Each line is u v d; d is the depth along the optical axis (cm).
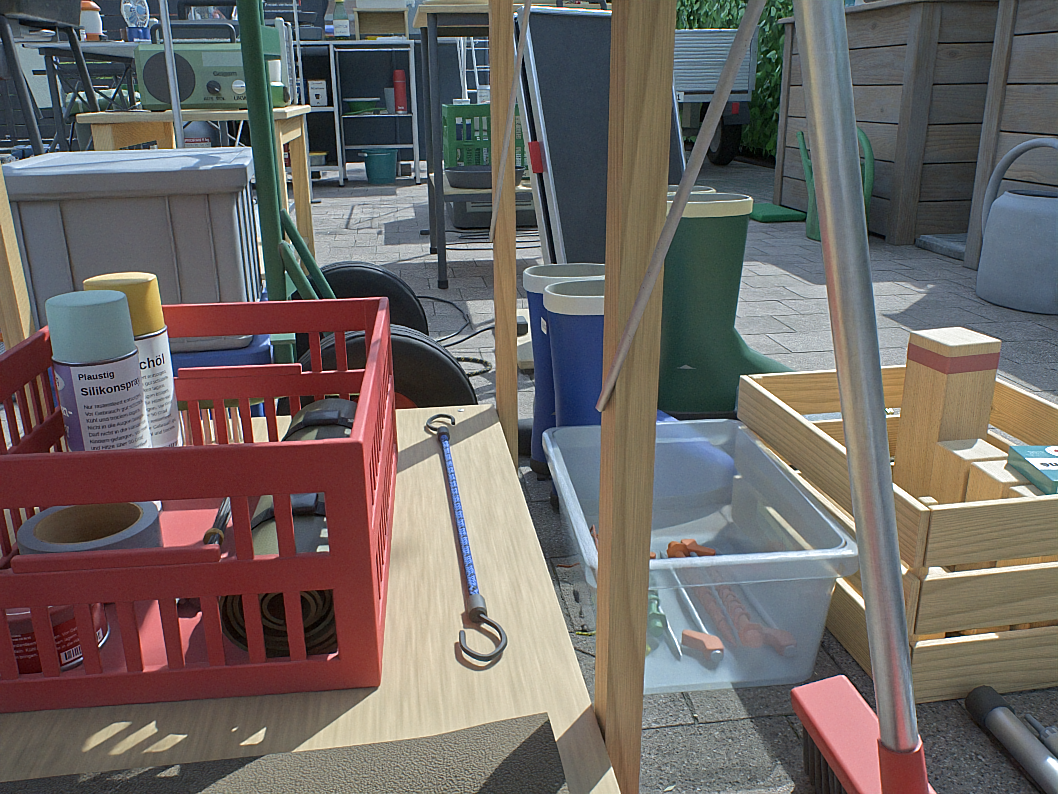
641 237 44.7
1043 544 81.8
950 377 104.6
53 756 54.2
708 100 554.2
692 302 148.2
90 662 57.5
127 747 54.9
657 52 41.7
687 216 143.0
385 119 587.8
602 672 55.2
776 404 105.7
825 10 43.7
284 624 61.8
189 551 55.6
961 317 224.4
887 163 326.9
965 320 221.5
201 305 90.0
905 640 56.0
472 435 103.1
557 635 65.3
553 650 63.6
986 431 108.4
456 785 48.6
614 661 53.6
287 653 61.9
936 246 306.9
